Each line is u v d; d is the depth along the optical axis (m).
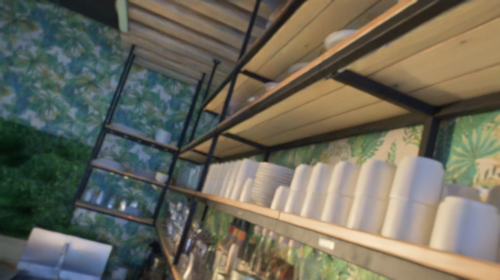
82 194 3.553
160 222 3.605
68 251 3.479
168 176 3.797
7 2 3.842
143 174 3.504
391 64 0.753
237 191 1.226
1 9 3.821
